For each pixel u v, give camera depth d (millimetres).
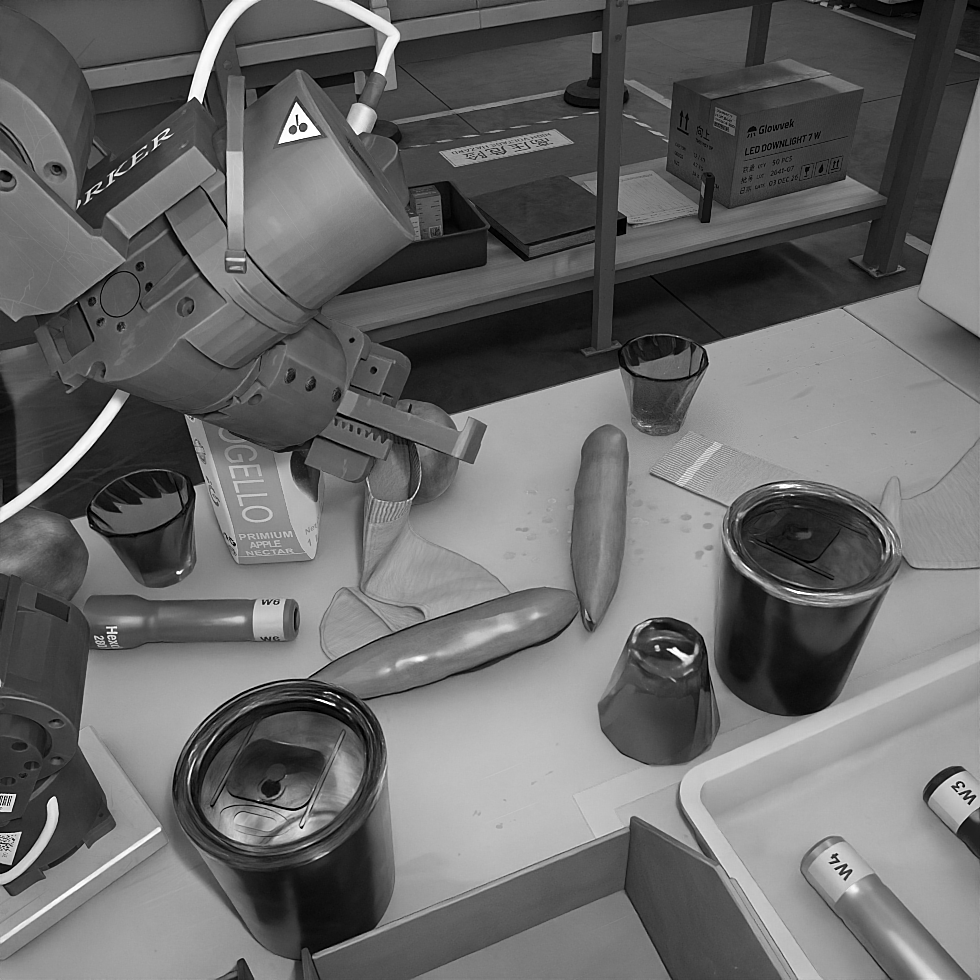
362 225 281
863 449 695
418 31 1686
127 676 560
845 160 2477
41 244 255
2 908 438
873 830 462
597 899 440
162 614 561
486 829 475
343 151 269
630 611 583
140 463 2022
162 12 1523
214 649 573
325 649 567
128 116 1666
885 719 485
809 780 481
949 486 656
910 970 389
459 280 2176
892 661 545
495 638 530
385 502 462
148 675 560
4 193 245
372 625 580
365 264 296
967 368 770
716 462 687
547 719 524
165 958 433
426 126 3535
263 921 396
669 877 380
